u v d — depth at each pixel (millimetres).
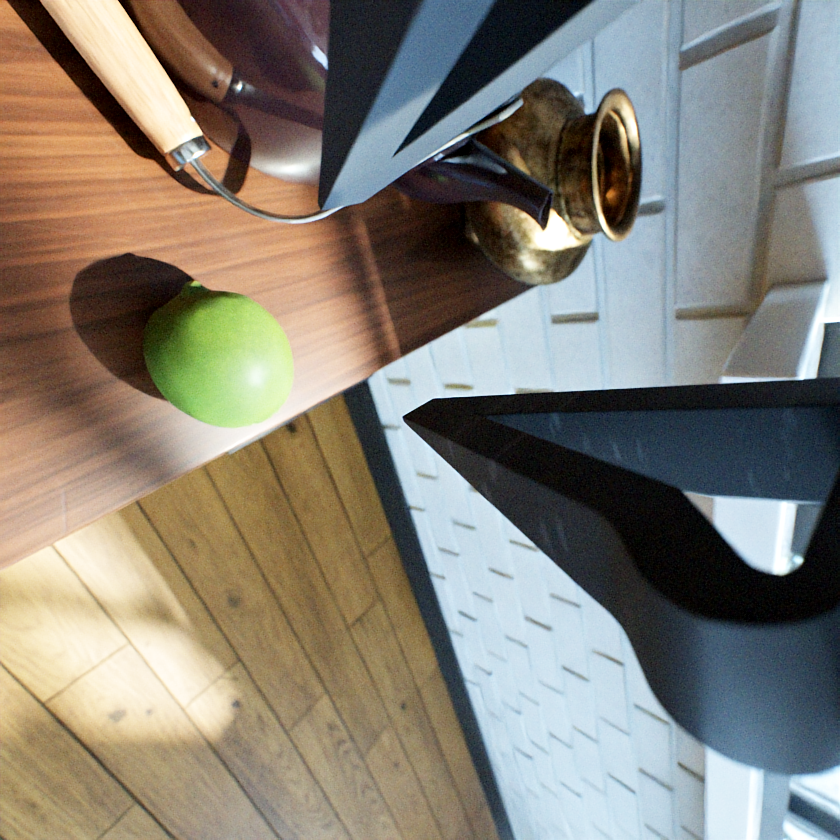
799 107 348
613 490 55
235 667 864
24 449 185
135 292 206
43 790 667
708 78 371
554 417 80
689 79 379
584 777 1117
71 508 198
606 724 938
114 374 204
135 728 745
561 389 610
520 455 69
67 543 644
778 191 375
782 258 393
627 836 1114
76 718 683
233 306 191
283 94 176
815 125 347
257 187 242
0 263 174
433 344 746
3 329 176
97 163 191
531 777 1345
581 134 288
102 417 202
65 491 196
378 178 79
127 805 754
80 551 656
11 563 187
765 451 66
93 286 195
